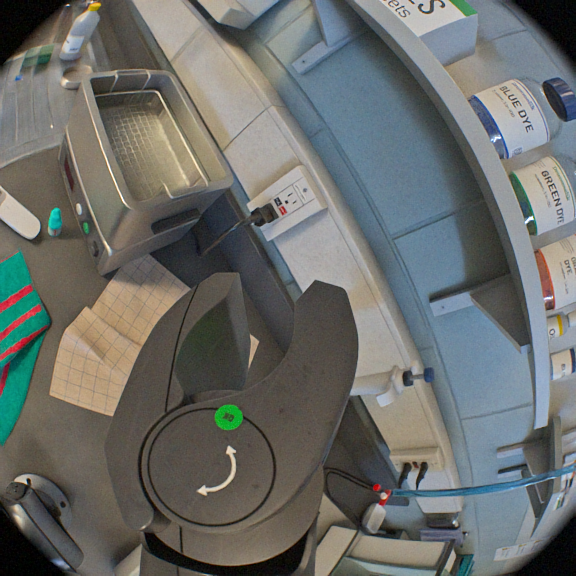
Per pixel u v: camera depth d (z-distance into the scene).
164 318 0.109
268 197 0.420
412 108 0.311
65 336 0.318
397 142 0.347
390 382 0.333
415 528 0.764
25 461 0.197
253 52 0.378
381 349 0.452
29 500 0.120
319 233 0.425
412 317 0.452
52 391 0.279
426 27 0.133
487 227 0.327
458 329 0.413
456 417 0.478
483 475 0.490
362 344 0.469
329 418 0.077
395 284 0.446
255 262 0.555
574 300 0.179
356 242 0.407
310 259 0.453
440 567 0.241
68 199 0.367
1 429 0.185
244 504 0.057
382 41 0.276
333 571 0.348
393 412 0.496
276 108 0.374
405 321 0.459
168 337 0.101
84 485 0.255
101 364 0.353
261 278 0.565
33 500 0.127
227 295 0.126
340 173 0.415
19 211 0.271
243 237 0.544
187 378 0.102
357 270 0.417
